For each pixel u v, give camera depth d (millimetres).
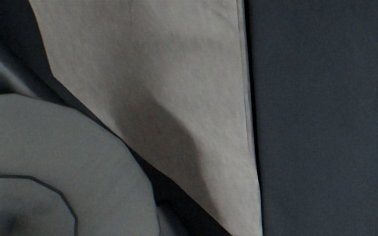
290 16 109
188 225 192
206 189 168
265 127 132
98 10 167
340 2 98
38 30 221
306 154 124
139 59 160
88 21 176
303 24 107
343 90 106
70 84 212
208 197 169
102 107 198
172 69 148
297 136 124
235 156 145
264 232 154
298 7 106
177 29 139
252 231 157
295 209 137
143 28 151
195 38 134
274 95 124
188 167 171
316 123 117
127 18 155
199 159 163
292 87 118
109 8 161
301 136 123
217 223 174
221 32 125
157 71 155
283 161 132
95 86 196
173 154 175
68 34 193
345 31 100
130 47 161
